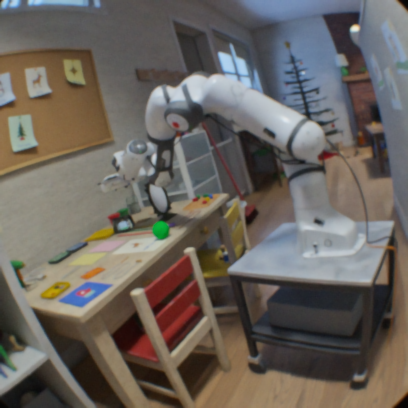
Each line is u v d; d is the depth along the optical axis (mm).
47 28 1396
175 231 1245
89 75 1705
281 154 924
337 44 4849
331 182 3383
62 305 813
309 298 928
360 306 856
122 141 1946
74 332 847
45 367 871
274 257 964
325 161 4618
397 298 1165
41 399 844
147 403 889
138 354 906
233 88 807
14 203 1224
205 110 869
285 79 5527
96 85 1755
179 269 963
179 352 913
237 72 4446
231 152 3799
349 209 2436
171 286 923
